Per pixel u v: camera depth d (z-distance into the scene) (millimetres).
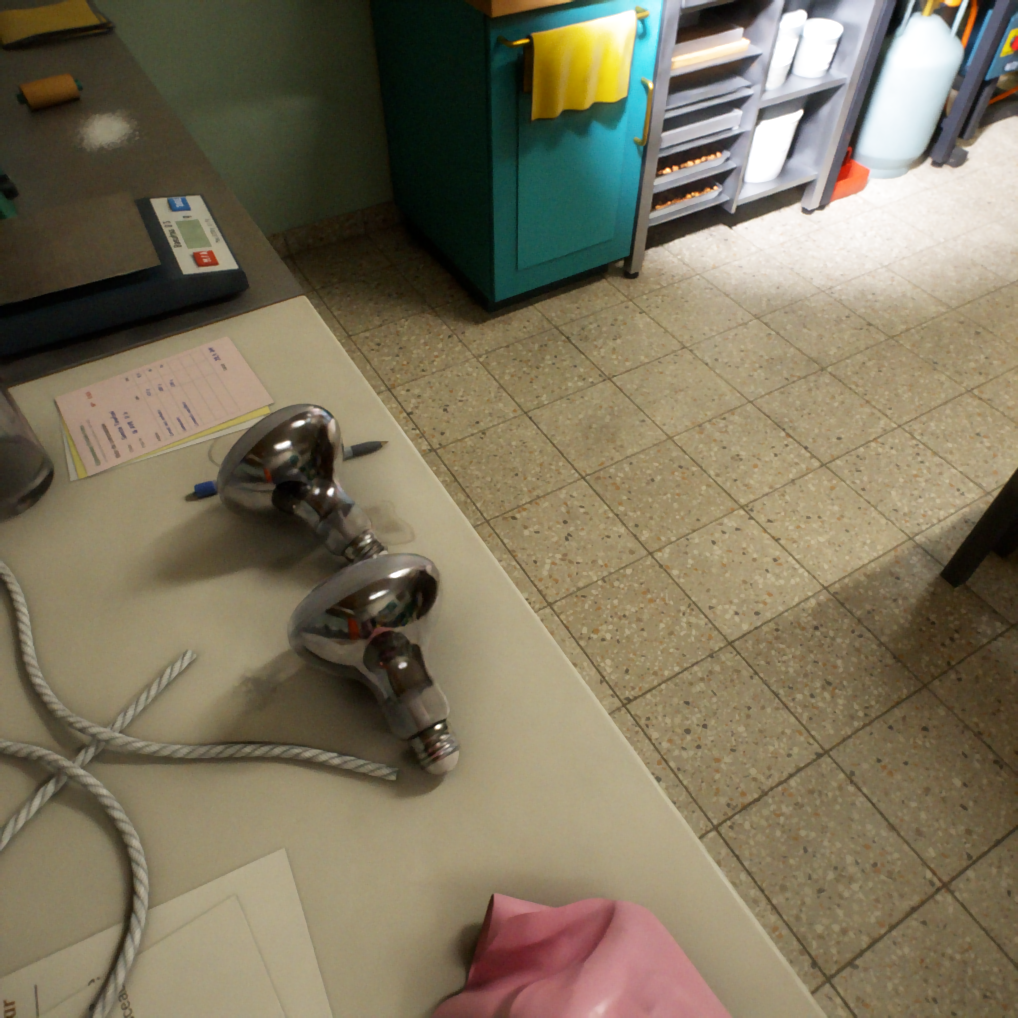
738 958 377
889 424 1887
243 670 478
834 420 1896
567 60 1640
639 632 1512
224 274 703
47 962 375
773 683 1442
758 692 1430
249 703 463
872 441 1850
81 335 683
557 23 1635
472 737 449
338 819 420
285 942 380
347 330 2129
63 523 553
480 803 425
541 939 358
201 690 469
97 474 583
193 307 719
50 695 460
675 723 1391
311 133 2162
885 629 1516
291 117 2106
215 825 418
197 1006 362
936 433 1867
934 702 1417
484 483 1764
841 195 2567
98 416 622
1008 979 1135
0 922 387
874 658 1475
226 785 432
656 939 353
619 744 447
